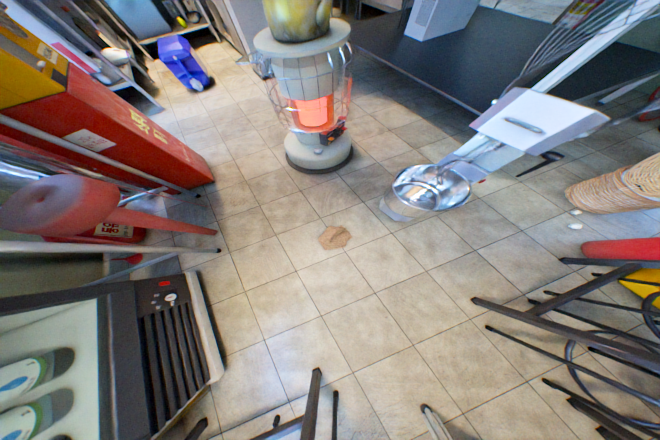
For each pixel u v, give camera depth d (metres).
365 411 0.508
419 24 0.902
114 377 0.343
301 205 0.828
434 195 0.645
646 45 0.864
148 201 0.925
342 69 1.305
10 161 0.532
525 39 0.859
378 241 0.720
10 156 0.520
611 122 0.273
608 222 0.671
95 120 0.480
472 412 0.488
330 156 0.786
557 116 0.257
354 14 1.645
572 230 0.670
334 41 0.400
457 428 0.478
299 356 0.578
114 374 0.346
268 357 0.585
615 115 0.888
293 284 0.678
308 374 0.556
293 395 0.538
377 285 0.649
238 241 0.778
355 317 0.612
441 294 0.618
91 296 0.386
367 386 0.531
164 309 0.518
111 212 0.457
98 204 0.433
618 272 0.463
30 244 0.291
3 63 0.340
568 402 0.478
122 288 0.445
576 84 0.691
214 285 0.704
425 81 0.788
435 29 0.907
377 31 1.036
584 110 0.239
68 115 0.448
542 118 0.268
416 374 0.533
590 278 0.598
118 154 0.592
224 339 0.619
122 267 0.775
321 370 0.558
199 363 0.519
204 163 0.937
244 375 0.570
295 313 0.634
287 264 0.714
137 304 0.465
